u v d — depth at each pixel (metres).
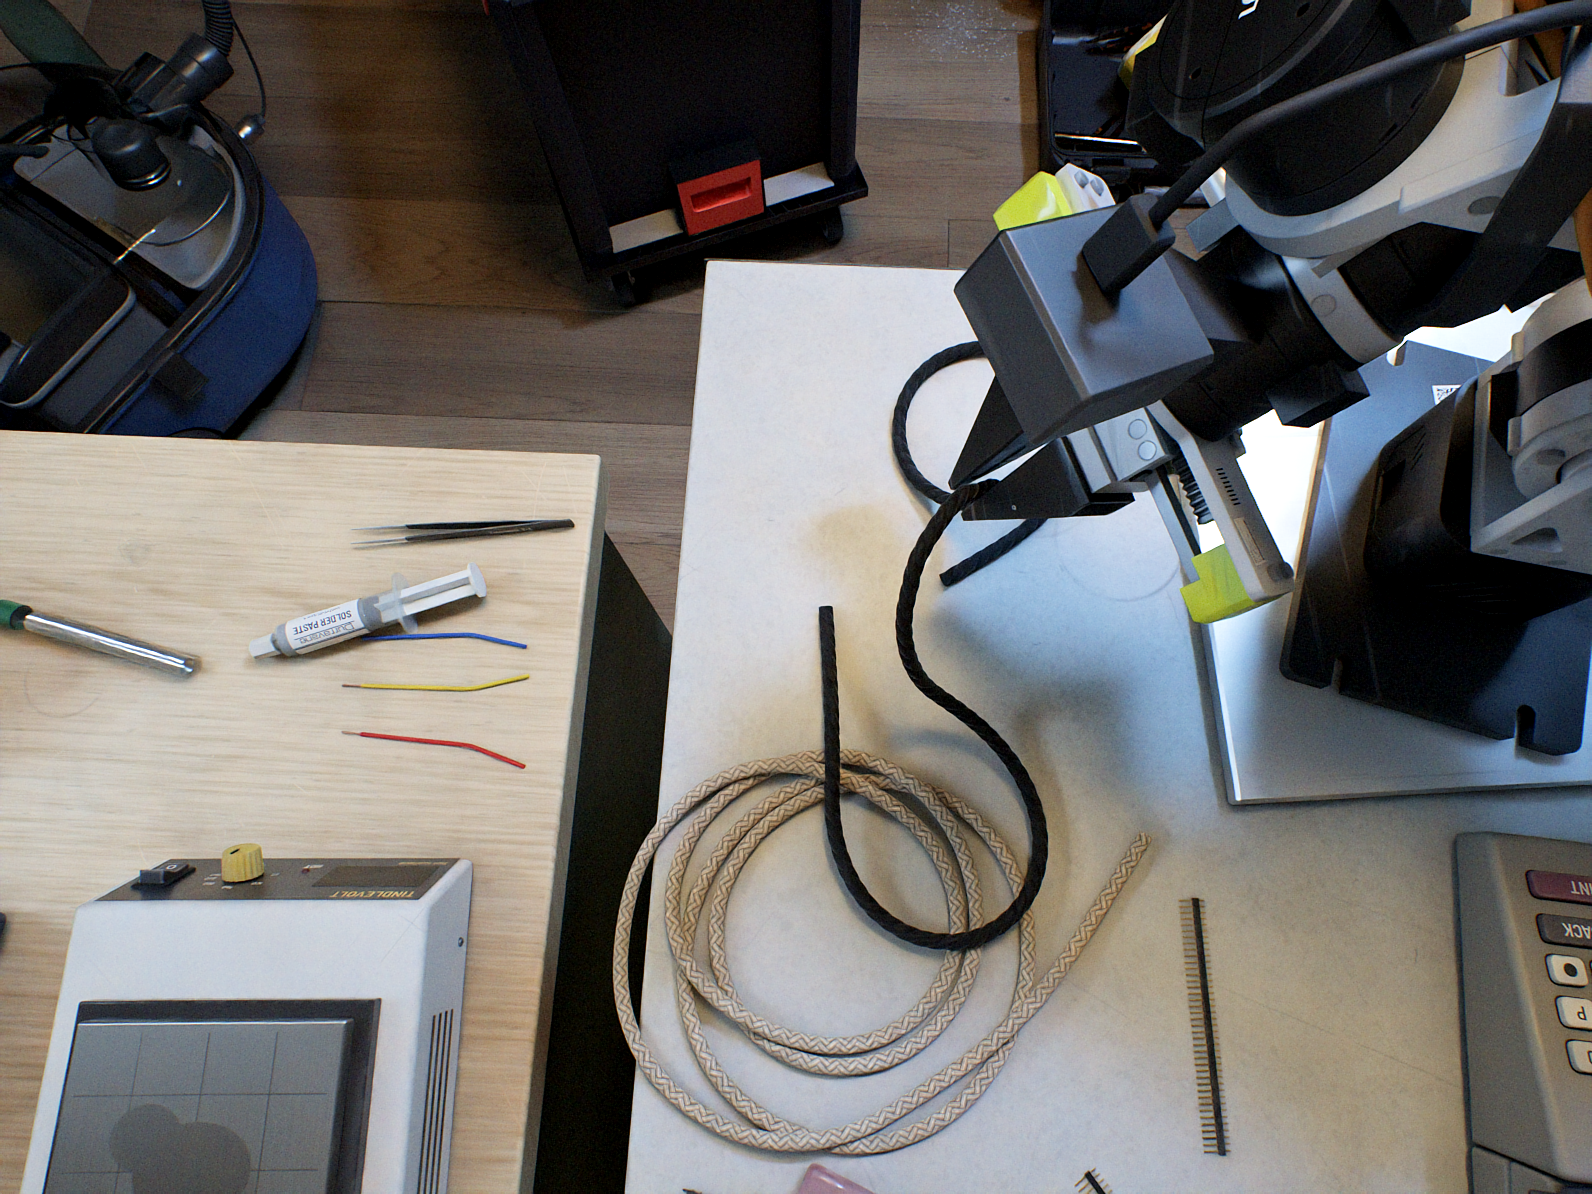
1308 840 0.426
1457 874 0.422
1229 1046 0.405
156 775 0.497
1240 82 0.216
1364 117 0.219
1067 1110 0.399
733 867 0.419
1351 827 0.428
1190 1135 0.396
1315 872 0.423
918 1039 0.401
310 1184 0.378
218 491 0.537
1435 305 0.254
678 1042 0.407
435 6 1.671
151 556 0.528
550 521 0.521
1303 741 0.425
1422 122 0.224
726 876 0.418
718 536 0.465
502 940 0.475
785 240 1.545
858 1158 0.395
